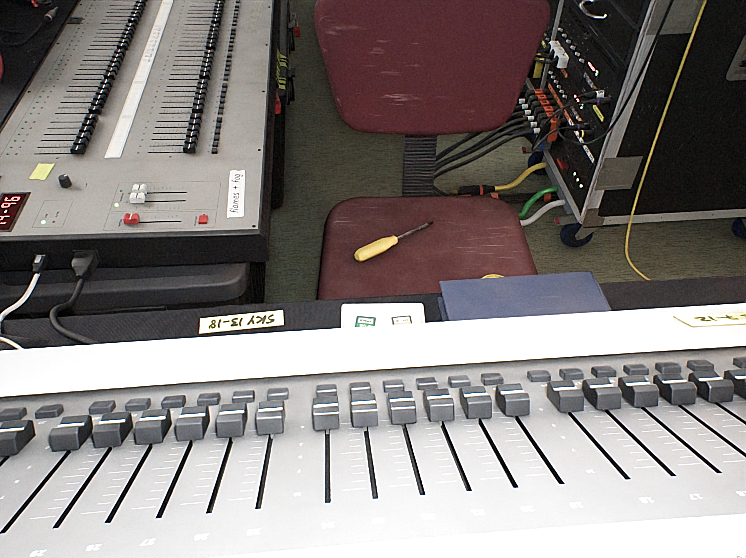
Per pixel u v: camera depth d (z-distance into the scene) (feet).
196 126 3.437
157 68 3.975
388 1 3.585
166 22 4.460
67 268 2.923
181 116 3.582
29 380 1.219
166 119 3.553
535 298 2.413
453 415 1.007
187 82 3.864
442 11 3.627
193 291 3.147
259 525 0.770
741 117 5.194
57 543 0.758
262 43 4.287
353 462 0.906
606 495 0.803
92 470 0.920
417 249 4.039
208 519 0.788
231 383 1.219
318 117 8.186
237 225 2.920
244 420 1.001
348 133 7.917
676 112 5.098
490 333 1.375
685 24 4.558
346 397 1.130
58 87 3.756
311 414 1.068
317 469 0.892
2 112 3.549
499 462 0.915
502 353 1.250
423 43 3.744
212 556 0.718
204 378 1.201
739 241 6.483
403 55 3.788
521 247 4.061
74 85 3.780
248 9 4.678
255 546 0.732
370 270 3.898
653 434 0.954
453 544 0.714
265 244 2.921
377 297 2.573
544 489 0.821
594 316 1.466
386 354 1.271
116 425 0.972
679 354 1.274
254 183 3.157
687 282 2.628
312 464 0.906
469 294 2.425
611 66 5.119
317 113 8.257
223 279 3.156
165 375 1.211
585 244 6.440
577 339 1.314
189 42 4.253
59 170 3.172
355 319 2.451
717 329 1.342
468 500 0.803
